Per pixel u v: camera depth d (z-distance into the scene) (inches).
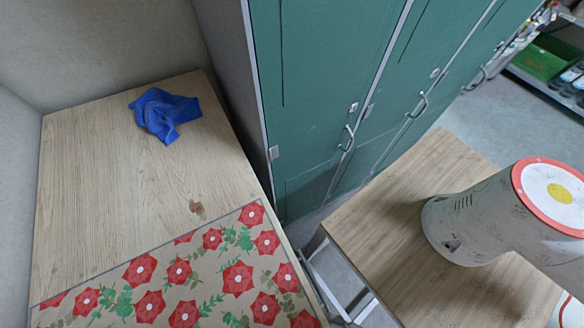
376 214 19.18
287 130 19.65
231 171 22.59
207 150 23.89
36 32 21.14
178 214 20.18
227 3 11.65
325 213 56.00
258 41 11.63
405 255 17.48
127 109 26.82
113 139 24.45
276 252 18.59
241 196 21.19
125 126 25.44
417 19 16.53
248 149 35.45
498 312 15.61
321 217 55.45
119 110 26.72
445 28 19.17
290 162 25.13
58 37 22.16
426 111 35.06
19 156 21.17
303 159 26.24
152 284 17.23
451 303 15.85
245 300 16.78
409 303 15.81
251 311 16.42
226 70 21.89
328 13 12.29
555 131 71.42
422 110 28.57
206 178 22.13
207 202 20.82
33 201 20.56
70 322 15.91
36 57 22.51
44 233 19.12
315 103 18.53
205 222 19.84
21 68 22.61
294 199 36.95
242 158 23.43
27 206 19.80
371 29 14.89
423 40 18.95
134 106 26.03
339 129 24.68
